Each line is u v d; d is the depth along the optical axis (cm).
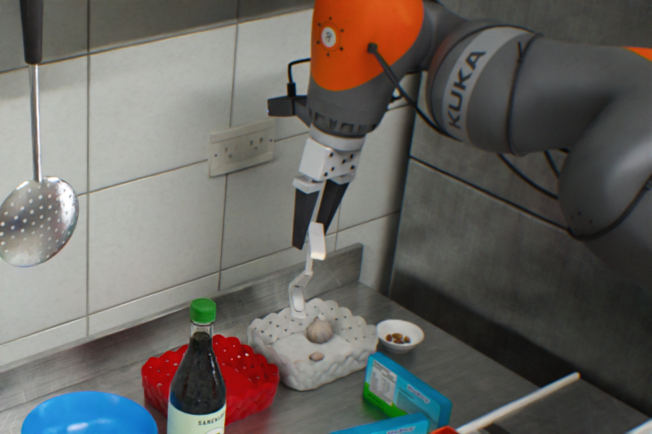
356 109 146.9
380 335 189.4
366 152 196.7
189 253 183.3
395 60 143.3
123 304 180.2
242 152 179.1
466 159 186.6
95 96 160.2
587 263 173.1
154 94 165.8
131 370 182.4
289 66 158.0
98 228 170.6
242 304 192.6
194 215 180.4
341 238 202.8
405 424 158.6
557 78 124.8
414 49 143.9
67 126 159.6
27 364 171.6
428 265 199.8
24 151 157.4
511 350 189.7
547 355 183.9
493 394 178.4
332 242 201.7
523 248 182.1
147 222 175.5
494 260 187.5
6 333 169.3
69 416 164.9
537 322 183.8
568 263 175.9
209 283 188.9
